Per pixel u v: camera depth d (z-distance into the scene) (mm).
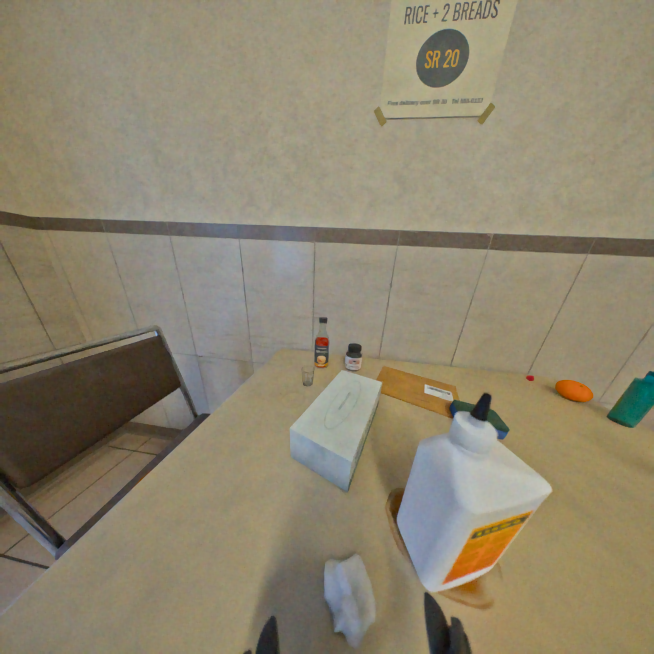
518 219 533
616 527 246
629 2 387
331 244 619
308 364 640
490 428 145
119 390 481
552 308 600
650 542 233
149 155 597
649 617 178
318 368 617
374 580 190
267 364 622
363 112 498
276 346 780
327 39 460
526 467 165
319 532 223
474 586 190
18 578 583
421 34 437
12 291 697
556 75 433
